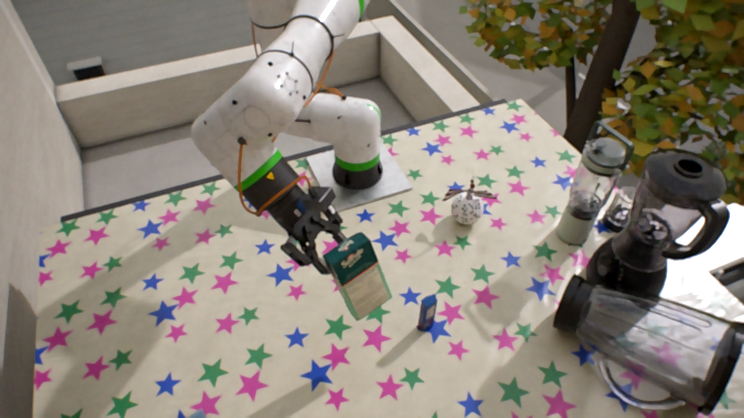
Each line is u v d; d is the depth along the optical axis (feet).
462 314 4.018
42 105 7.610
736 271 25.621
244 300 4.125
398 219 4.718
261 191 2.877
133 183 8.543
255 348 3.832
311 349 3.822
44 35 31.064
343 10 3.132
